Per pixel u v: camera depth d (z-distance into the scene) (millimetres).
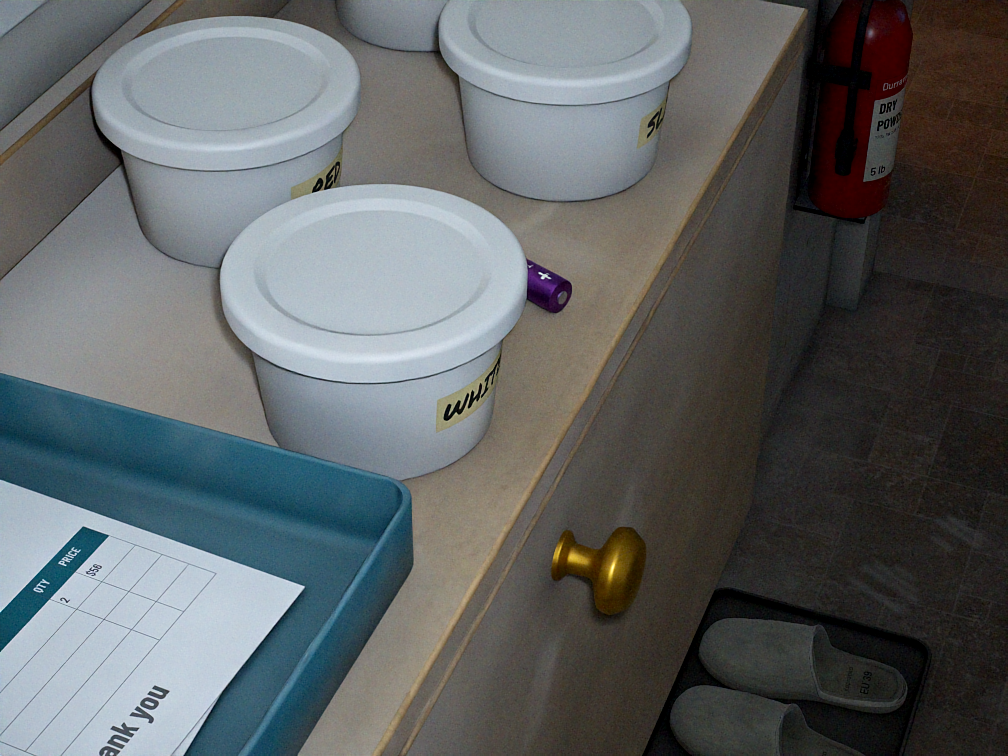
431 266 683
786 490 2780
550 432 712
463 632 647
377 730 598
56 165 803
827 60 2474
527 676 744
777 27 957
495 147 825
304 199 712
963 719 2441
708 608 2575
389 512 646
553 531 729
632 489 844
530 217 824
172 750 585
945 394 2954
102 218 821
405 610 639
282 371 665
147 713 597
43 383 733
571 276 790
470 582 650
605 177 826
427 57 932
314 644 579
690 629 1071
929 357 3027
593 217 824
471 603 648
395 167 854
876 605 2598
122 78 782
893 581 2634
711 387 962
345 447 676
